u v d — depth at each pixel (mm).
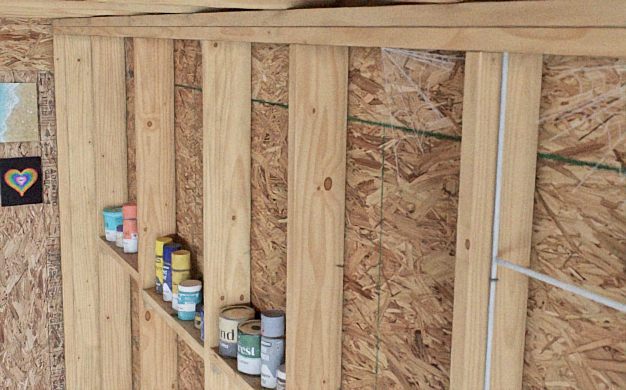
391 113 1650
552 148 1262
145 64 2763
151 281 2899
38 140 4005
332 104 1777
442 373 1556
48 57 3988
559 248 1264
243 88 2241
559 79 1240
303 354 1839
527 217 1301
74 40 3759
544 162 1280
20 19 3890
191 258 2796
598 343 1207
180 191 2851
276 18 1782
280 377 1962
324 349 1870
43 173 4061
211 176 2229
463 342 1274
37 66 3966
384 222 1701
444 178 1510
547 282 1169
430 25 1295
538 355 1321
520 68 1241
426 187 1561
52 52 3994
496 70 1214
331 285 1852
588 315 1220
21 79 3935
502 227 1273
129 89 3335
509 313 1313
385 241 1702
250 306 2365
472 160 1225
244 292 2344
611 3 976
